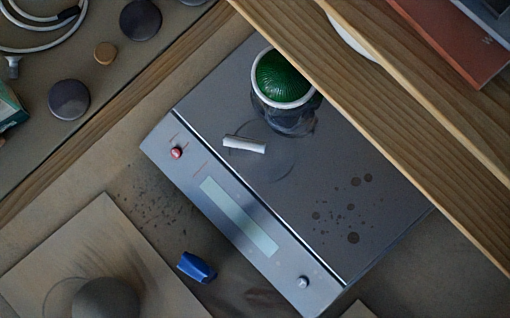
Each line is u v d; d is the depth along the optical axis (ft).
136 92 6.253
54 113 6.243
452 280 5.670
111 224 5.807
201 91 5.554
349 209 5.425
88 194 5.853
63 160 6.227
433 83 2.973
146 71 6.266
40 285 5.788
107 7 6.324
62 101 6.245
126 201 5.835
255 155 5.492
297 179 5.463
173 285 5.743
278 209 5.449
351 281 5.418
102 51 6.179
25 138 6.252
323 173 5.458
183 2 6.282
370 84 4.111
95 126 6.242
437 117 3.004
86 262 5.788
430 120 4.078
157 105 5.893
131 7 6.293
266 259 5.552
